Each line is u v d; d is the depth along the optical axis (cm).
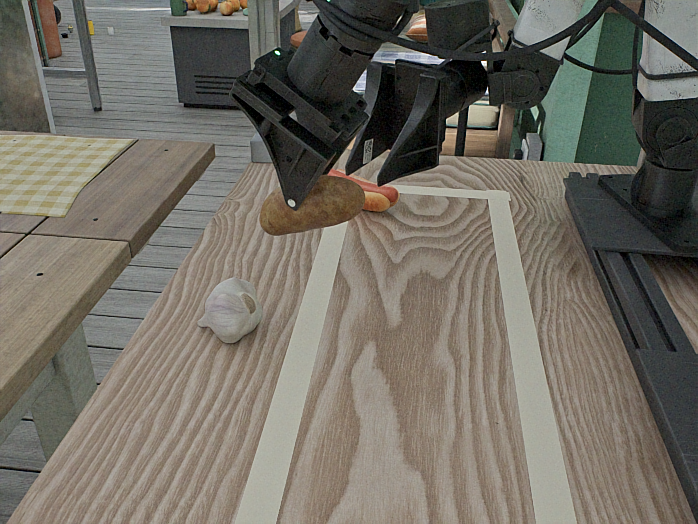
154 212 87.9
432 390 58.3
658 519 46.8
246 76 54.8
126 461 50.7
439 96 66.2
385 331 65.9
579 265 77.9
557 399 57.6
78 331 77.7
